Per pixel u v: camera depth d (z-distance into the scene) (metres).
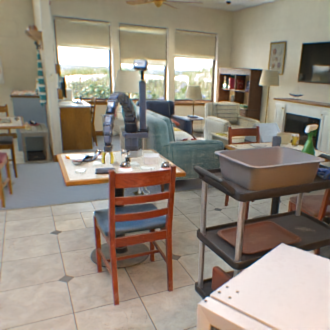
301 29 6.233
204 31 7.943
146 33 7.478
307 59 6.058
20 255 2.718
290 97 6.675
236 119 6.937
